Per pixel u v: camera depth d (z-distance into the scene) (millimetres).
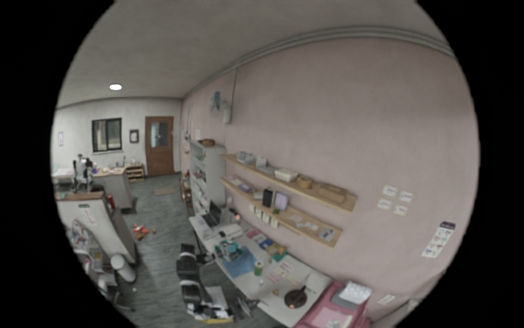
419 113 361
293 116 993
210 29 723
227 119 1572
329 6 378
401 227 437
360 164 676
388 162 545
